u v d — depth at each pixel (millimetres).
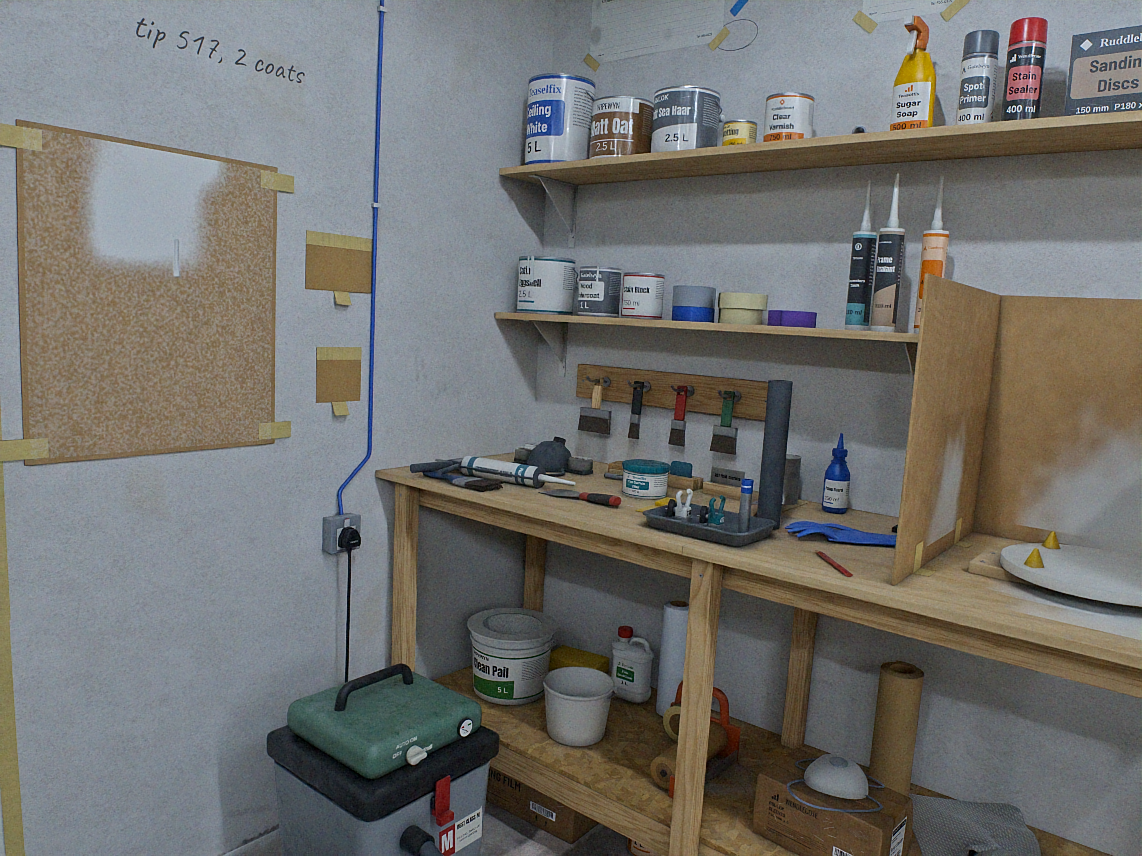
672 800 1744
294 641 1933
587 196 2323
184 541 1691
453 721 1643
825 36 1864
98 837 1619
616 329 2293
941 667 1803
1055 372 1612
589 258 2334
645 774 1842
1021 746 1708
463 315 2225
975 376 1575
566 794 1840
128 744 1648
